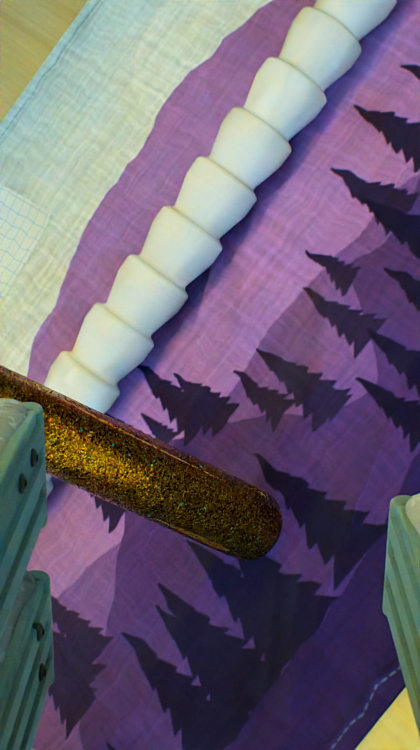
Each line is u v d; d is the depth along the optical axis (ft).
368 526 1.105
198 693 1.144
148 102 1.445
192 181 1.257
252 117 1.242
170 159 1.394
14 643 0.509
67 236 1.445
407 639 0.496
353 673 1.066
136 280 1.254
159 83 1.445
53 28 1.593
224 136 1.256
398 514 0.534
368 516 1.108
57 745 1.211
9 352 1.433
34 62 1.592
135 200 1.403
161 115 1.426
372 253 1.200
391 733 1.033
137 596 1.218
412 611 0.485
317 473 1.152
